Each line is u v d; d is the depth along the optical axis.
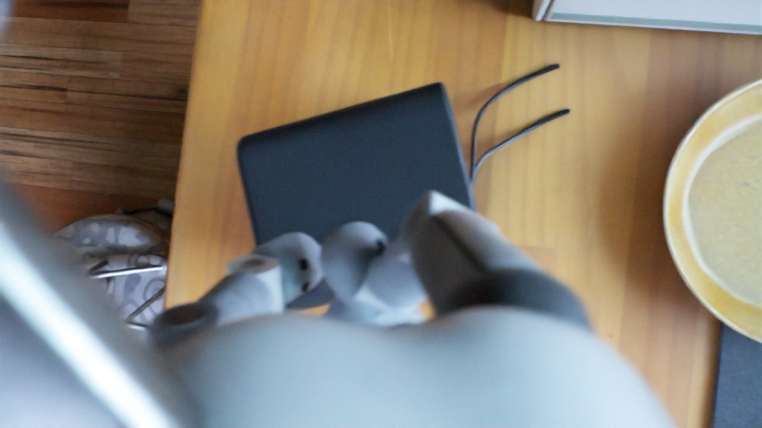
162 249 0.875
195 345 0.056
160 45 1.157
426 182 0.205
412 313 0.144
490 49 0.321
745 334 0.269
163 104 1.151
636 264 0.305
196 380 0.051
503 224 0.316
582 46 0.313
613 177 0.308
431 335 0.056
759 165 0.290
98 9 1.181
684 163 0.287
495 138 0.318
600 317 0.307
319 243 0.209
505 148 0.317
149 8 1.164
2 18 1.214
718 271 0.291
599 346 0.057
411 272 0.121
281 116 0.337
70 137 1.179
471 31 0.323
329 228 0.209
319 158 0.211
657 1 0.270
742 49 0.301
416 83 0.326
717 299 0.282
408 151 0.206
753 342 0.291
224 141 0.342
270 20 0.340
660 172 0.305
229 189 0.340
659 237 0.304
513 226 0.315
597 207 0.309
